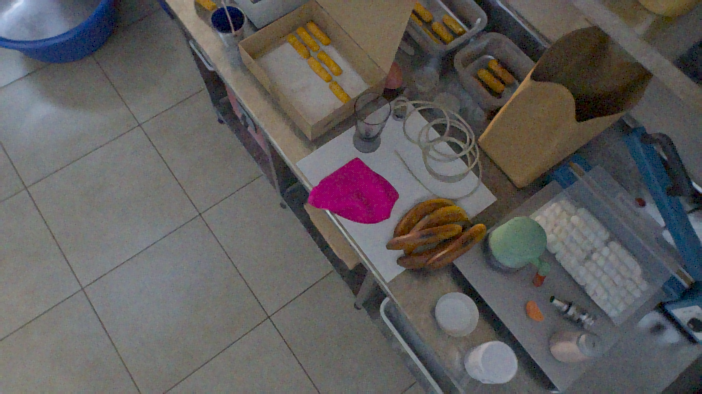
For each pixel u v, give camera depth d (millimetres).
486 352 835
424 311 956
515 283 939
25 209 1935
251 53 1150
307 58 1154
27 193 1960
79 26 1969
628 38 660
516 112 941
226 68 1149
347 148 1080
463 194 1048
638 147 830
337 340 1792
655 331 958
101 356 1744
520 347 937
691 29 653
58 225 1916
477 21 1167
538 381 916
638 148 831
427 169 1061
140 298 1823
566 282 944
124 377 1721
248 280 1862
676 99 925
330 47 1179
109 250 1886
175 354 1755
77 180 1988
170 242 1906
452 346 933
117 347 1757
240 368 1745
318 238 1778
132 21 2292
